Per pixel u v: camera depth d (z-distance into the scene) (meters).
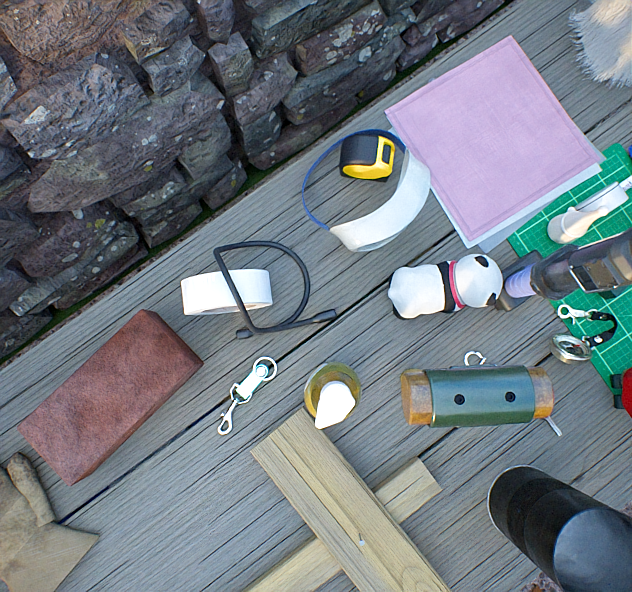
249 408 0.748
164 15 0.843
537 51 0.809
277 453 0.706
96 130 0.948
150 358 0.689
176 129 1.113
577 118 0.798
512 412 0.449
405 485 0.715
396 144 0.765
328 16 1.115
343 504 0.700
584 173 0.783
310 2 1.045
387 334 0.761
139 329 0.693
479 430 0.748
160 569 0.724
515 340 0.762
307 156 0.788
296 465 0.704
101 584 0.721
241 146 1.481
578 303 0.766
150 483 0.736
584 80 0.805
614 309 0.765
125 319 0.759
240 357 0.755
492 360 0.758
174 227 1.554
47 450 0.676
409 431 0.747
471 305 0.690
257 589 0.699
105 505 0.732
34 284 1.357
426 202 0.782
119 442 0.701
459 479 0.740
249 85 1.216
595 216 0.675
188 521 0.731
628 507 1.553
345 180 0.784
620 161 0.789
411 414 0.454
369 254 0.773
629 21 0.707
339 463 0.705
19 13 0.684
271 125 1.409
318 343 0.758
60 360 0.752
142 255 1.610
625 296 0.767
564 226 0.730
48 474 0.736
